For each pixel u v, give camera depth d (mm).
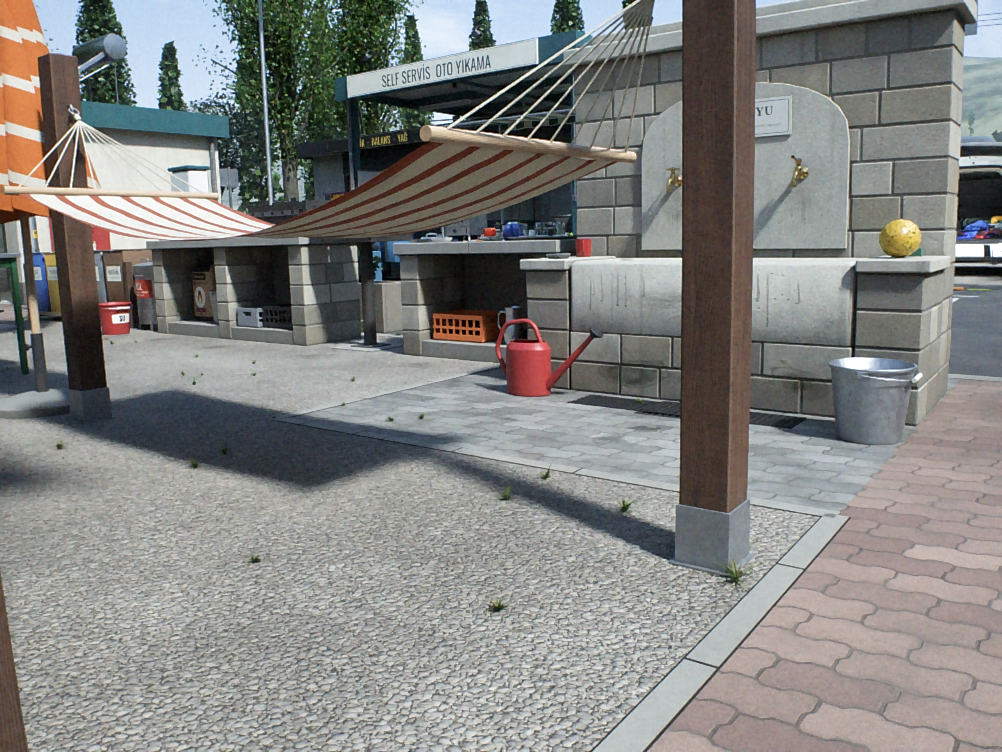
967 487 2305
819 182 3555
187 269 7069
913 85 3292
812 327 3215
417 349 5224
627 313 3701
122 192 3131
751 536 1990
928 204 3324
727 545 1759
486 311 5313
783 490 2336
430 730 1232
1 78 3414
